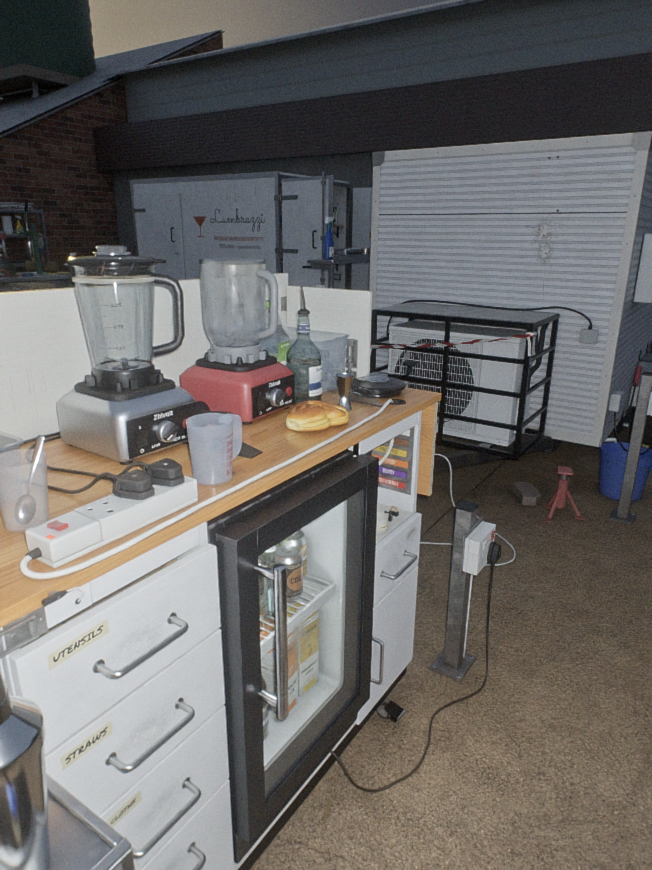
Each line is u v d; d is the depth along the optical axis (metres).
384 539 1.523
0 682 0.494
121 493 0.887
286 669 1.024
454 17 6.651
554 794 1.528
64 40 10.341
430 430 1.722
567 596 2.368
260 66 8.165
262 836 1.294
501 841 1.409
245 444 1.207
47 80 10.097
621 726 1.743
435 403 1.693
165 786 0.965
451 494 2.972
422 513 3.058
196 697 0.989
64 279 6.736
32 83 10.189
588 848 1.395
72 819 0.612
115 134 9.078
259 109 7.559
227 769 1.102
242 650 1.011
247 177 6.319
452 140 6.339
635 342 3.533
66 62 10.437
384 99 6.634
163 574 0.879
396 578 1.500
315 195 5.832
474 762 1.618
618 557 2.661
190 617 0.940
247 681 1.040
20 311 1.184
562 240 2.956
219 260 6.834
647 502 3.217
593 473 3.603
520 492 3.206
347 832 1.425
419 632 2.143
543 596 2.366
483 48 6.568
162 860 0.993
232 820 1.159
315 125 7.183
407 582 1.671
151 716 0.907
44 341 1.237
